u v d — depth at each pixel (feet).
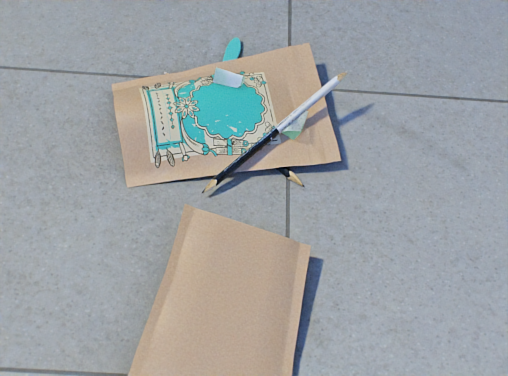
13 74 2.723
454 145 2.691
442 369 2.273
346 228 2.494
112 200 2.490
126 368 2.212
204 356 2.146
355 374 2.248
